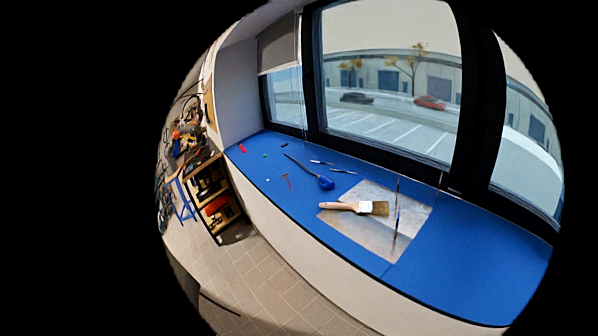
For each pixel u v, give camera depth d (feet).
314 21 2.152
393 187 2.591
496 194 1.857
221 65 2.846
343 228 2.043
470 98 1.576
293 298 4.076
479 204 2.161
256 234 5.807
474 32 1.013
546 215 1.358
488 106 1.521
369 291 1.986
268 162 3.322
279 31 2.639
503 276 1.294
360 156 3.185
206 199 4.596
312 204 2.366
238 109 4.109
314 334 3.264
